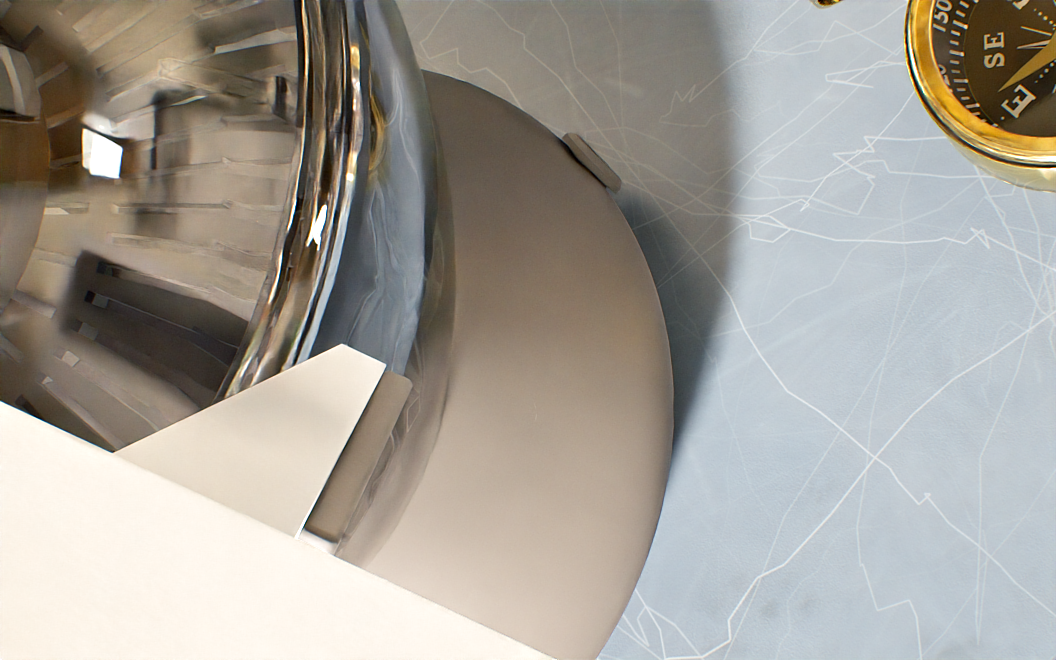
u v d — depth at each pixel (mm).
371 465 154
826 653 432
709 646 440
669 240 463
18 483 60
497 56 486
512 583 419
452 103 454
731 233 459
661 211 465
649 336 436
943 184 446
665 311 460
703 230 461
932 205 446
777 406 447
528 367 420
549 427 421
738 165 462
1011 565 425
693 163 465
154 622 56
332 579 63
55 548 57
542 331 424
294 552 63
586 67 478
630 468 428
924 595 429
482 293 420
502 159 443
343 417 156
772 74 464
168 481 64
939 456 434
